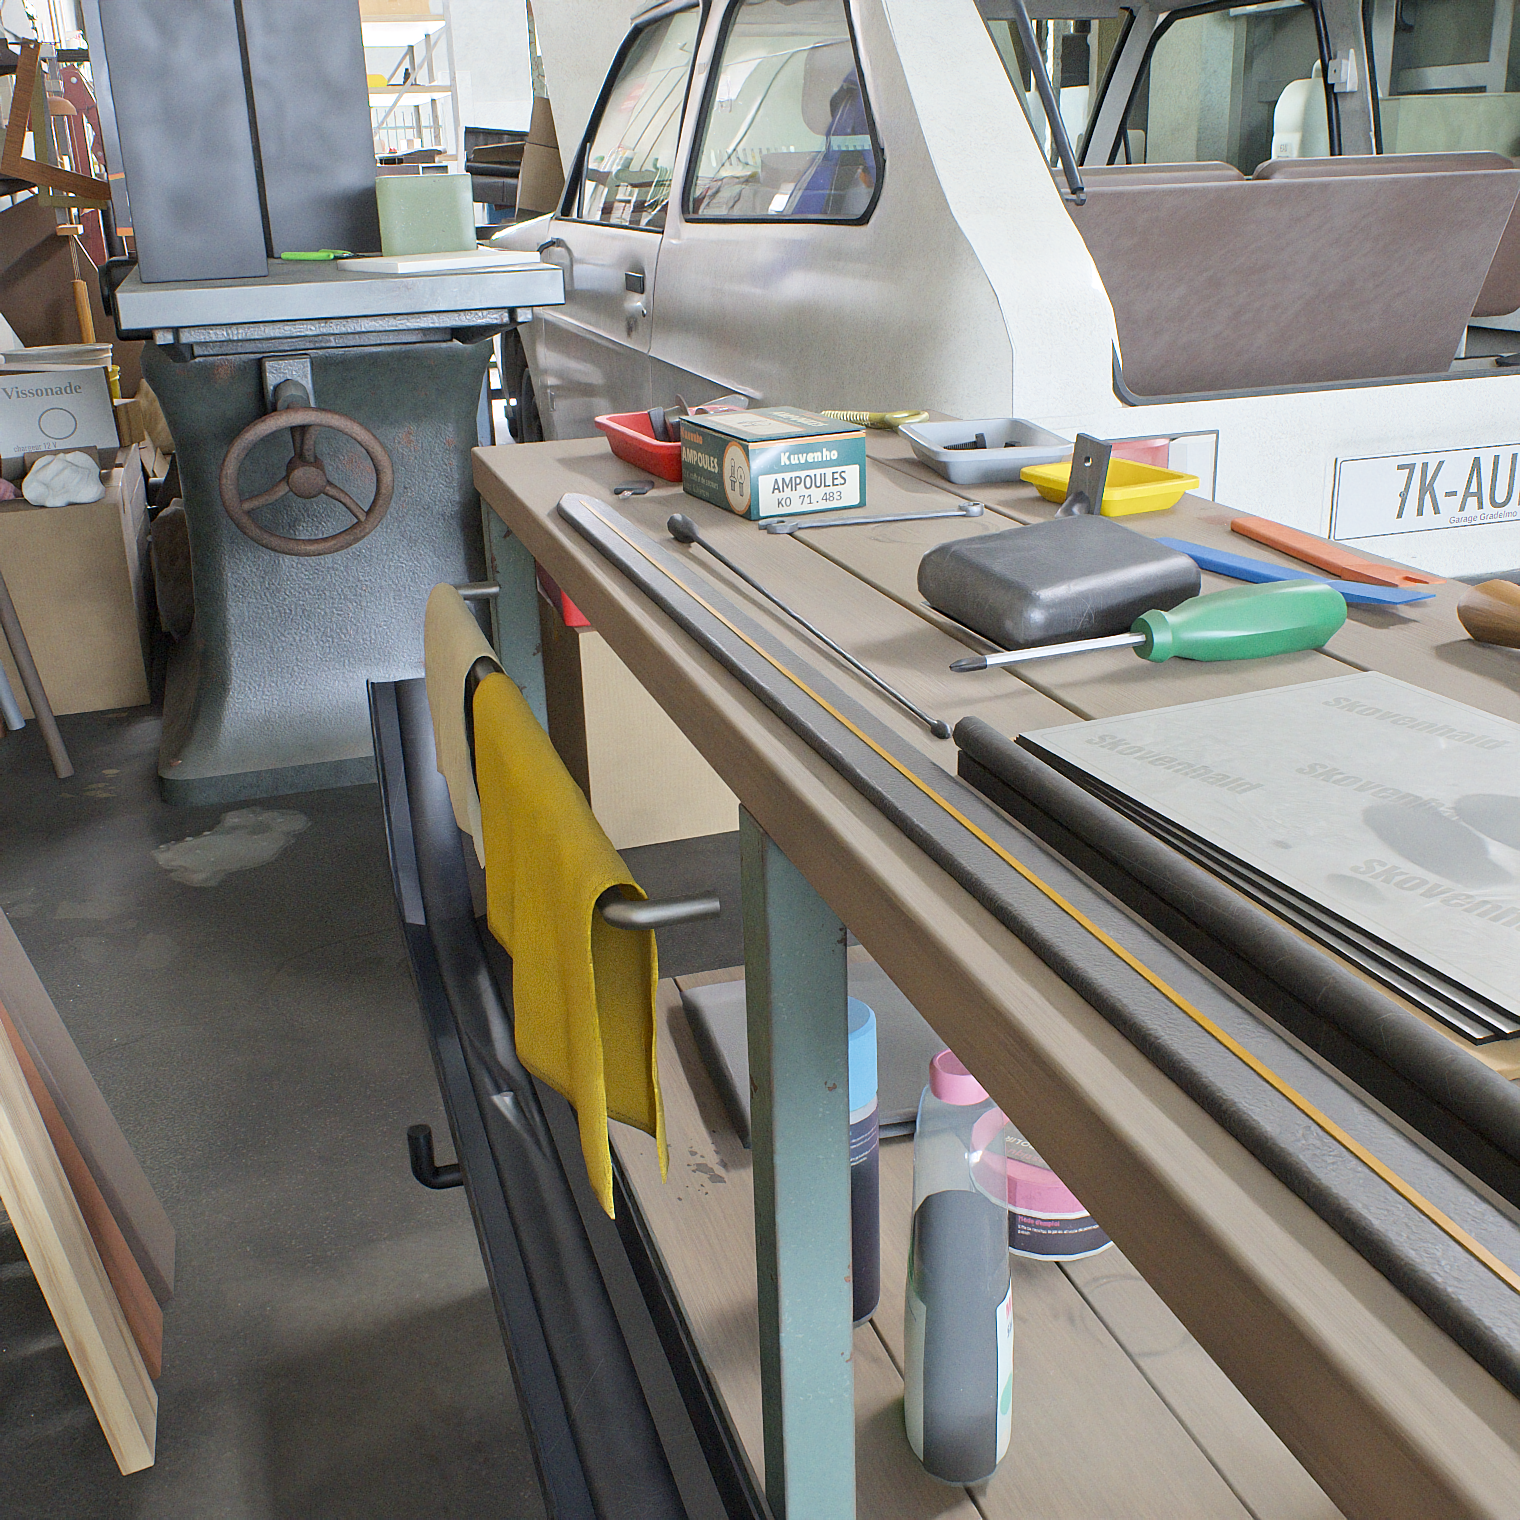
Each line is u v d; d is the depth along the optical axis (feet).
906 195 6.833
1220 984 1.519
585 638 8.132
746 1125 4.187
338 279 6.400
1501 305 9.401
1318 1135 1.235
